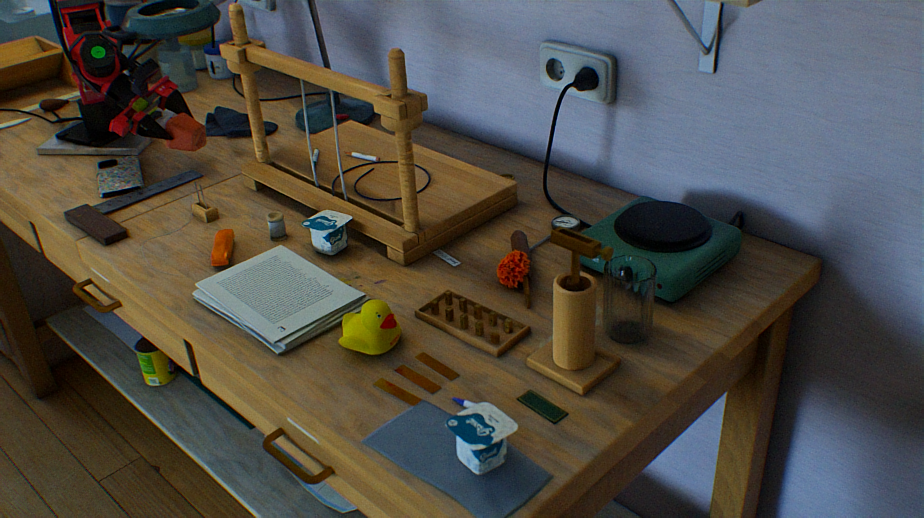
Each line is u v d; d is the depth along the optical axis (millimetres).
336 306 1201
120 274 1344
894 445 1323
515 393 1054
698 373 1081
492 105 1645
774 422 1473
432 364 1109
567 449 968
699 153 1357
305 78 1345
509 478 935
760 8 1189
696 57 1291
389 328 1109
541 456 961
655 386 1051
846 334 1303
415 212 1302
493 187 1430
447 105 1738
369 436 1002
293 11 1986
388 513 1049
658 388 1048
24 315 2335
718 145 1326
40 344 2396
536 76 1535
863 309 1266
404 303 1232
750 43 1220
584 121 1498
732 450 1445
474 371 1094
